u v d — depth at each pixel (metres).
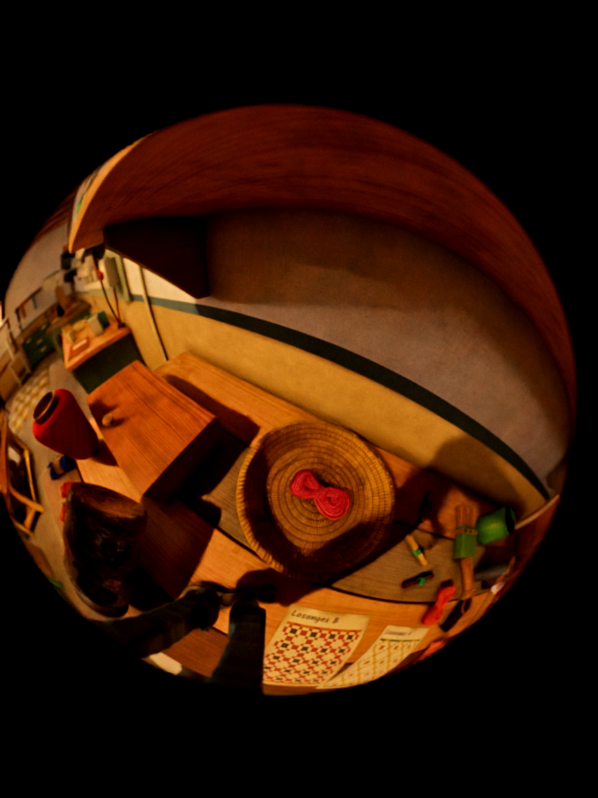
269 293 0.264
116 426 0.208
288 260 0.211
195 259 0.240
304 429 0.316
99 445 0.248
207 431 0.247
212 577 0.157
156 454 0.195
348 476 0.286
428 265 0.126
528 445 0.115
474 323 0.129
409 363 0.221
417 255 0.126
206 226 0.211
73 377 1.276
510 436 0.149
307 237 0.176
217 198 0.109
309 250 0.188
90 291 0.784
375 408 0.308
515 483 0.159
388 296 0.180
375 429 0.341
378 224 0.124
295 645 0.084
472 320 0.129
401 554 0.189
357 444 0.301
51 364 1.360
